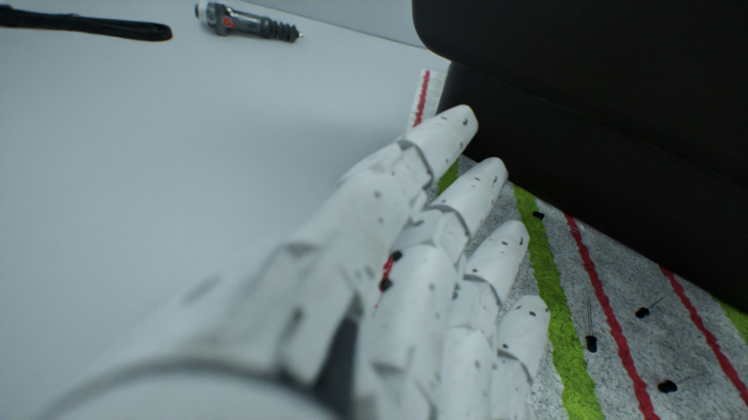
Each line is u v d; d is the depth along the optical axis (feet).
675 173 0.499
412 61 1.253
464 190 0.269
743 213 0.468
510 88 0.605
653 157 0.508
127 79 0.776
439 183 0.657
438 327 0.168
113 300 0.385
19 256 0.405
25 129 0.582
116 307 0.380
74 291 0.385
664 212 0.532
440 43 0.494
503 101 0.625
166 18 1.136
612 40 0.331
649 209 0.545
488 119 0.663
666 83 0.326
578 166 0.588
